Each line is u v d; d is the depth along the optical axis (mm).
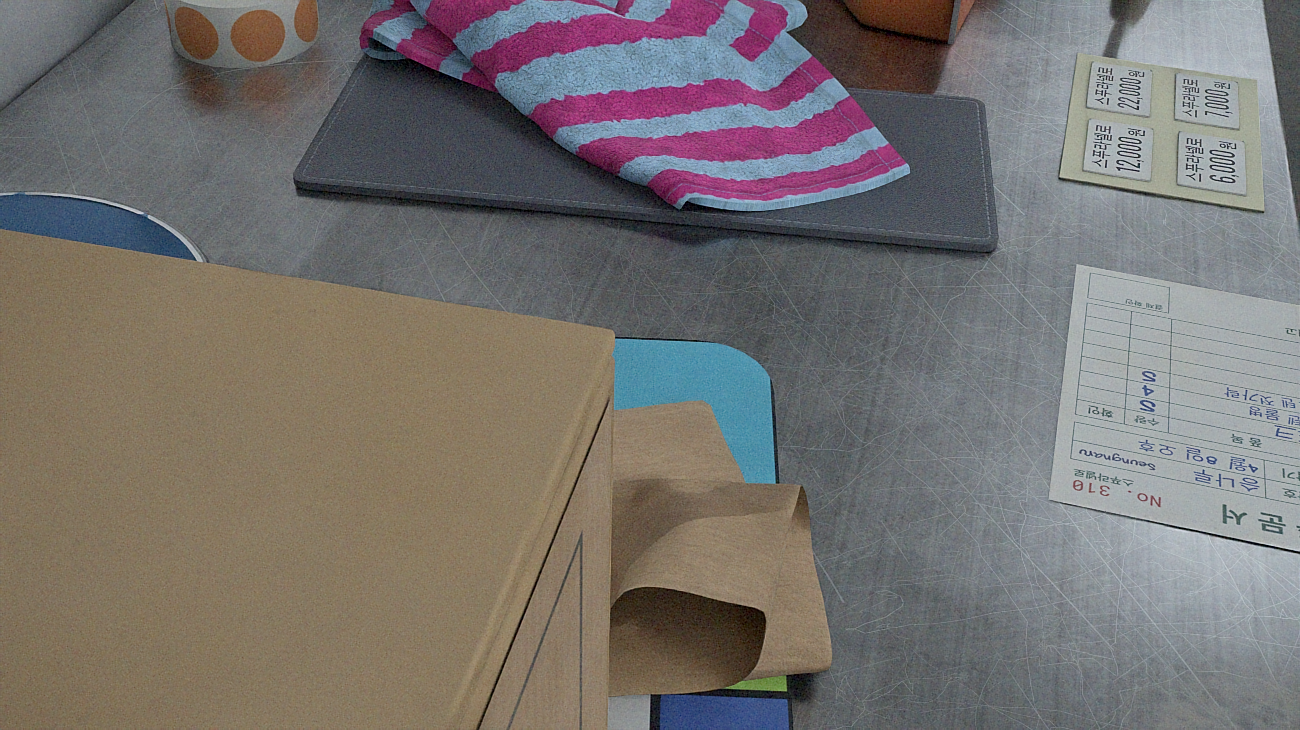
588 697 253
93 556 186
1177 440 555
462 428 207
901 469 539
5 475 197
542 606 204
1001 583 497
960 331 604
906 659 471
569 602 223
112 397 210
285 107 728
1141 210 678
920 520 519
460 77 736
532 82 699
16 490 195
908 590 493
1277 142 730
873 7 804
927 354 592
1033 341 600
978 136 717
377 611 181
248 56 755
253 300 228
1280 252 655
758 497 468
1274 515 525
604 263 634
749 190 664
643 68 702
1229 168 705
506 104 728
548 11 707
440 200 666
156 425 205
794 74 729
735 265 635
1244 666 473
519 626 194
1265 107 757
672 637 450
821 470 537
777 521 456
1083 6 842
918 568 501
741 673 435
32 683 171
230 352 218
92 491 195
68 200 619
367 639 177
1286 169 710
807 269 635
